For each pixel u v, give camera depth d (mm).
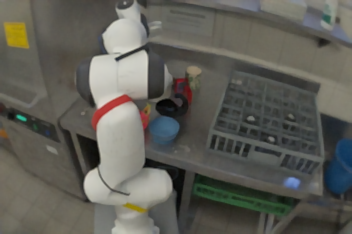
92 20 1246
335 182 1281
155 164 2090
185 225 1557
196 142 1145
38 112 1198
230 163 1061
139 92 576
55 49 1044
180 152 1098
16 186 1812
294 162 1068
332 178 1301
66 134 1326
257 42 1379
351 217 1289
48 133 1280
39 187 1846
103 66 556
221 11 1343
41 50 957
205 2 1050
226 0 1074
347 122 1416
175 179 1987
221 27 1403
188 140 1153
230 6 1023
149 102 1341
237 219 1759
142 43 631
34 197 1765
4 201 1674
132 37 595
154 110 1295
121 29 587
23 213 1633
